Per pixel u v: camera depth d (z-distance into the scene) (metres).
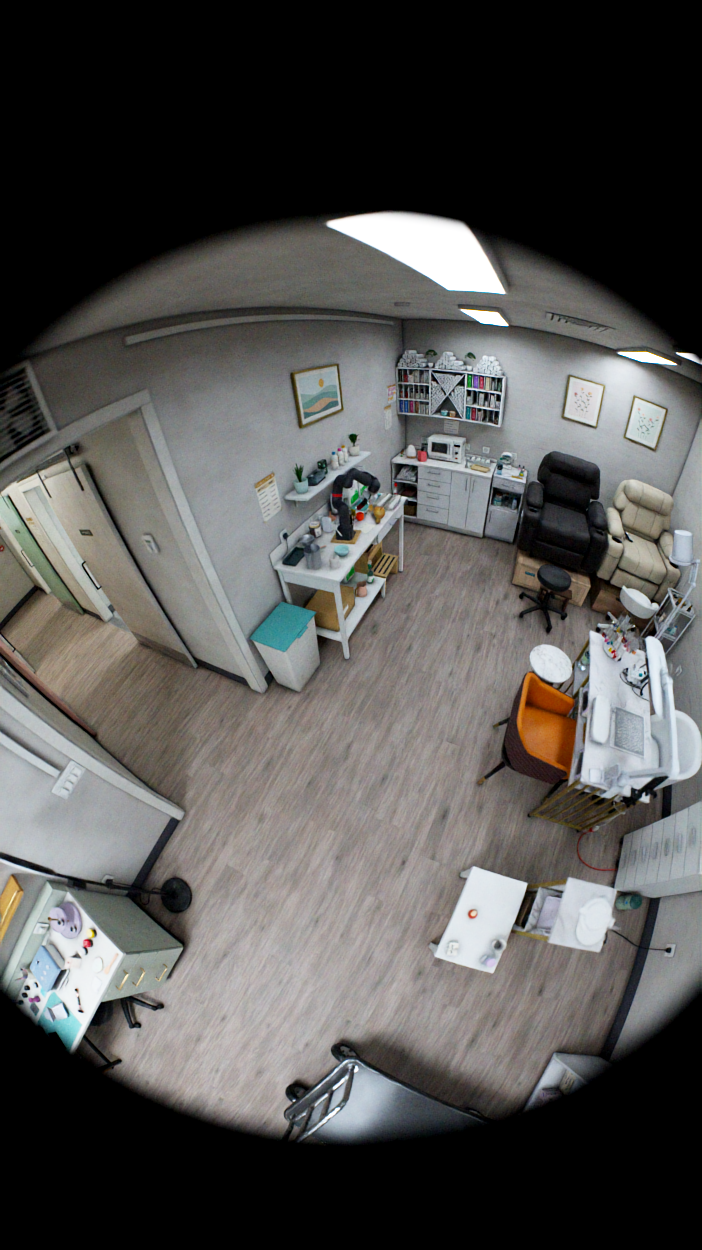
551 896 1.339
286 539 2.391
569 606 3.187
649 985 1.005
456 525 3.944
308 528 2.622
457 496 3.617
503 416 2.976
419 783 2.300
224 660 2.721
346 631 2.866
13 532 2.918
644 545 2.552
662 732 1.693
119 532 1.885
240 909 1.851
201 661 2.992
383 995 1.476
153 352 0.881
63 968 0.919
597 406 2.296
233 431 1.546
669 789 1.867
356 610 3.005
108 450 1.278
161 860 2.046
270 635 2.403
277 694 2.833
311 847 2.095
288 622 2.464
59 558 2.864
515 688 2.671
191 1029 1.294
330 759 2.463
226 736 2.634
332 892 1.909
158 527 1.666
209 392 1.267
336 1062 1.193
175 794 2.357
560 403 2.511
